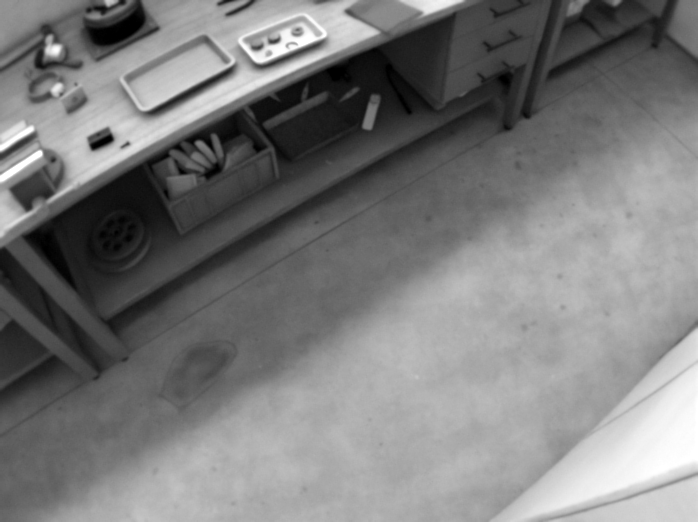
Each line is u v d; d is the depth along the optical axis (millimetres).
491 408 1714
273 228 2062
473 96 2146
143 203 1897
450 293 1922
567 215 2085
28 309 1314
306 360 1805
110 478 1591
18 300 1262
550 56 2022
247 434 1680
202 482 1598
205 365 1796
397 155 2233
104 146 1164
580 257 1989
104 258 1747
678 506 516
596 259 1984
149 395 1739
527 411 1704
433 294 1921
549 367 1777
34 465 1595
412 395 1742
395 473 1617
